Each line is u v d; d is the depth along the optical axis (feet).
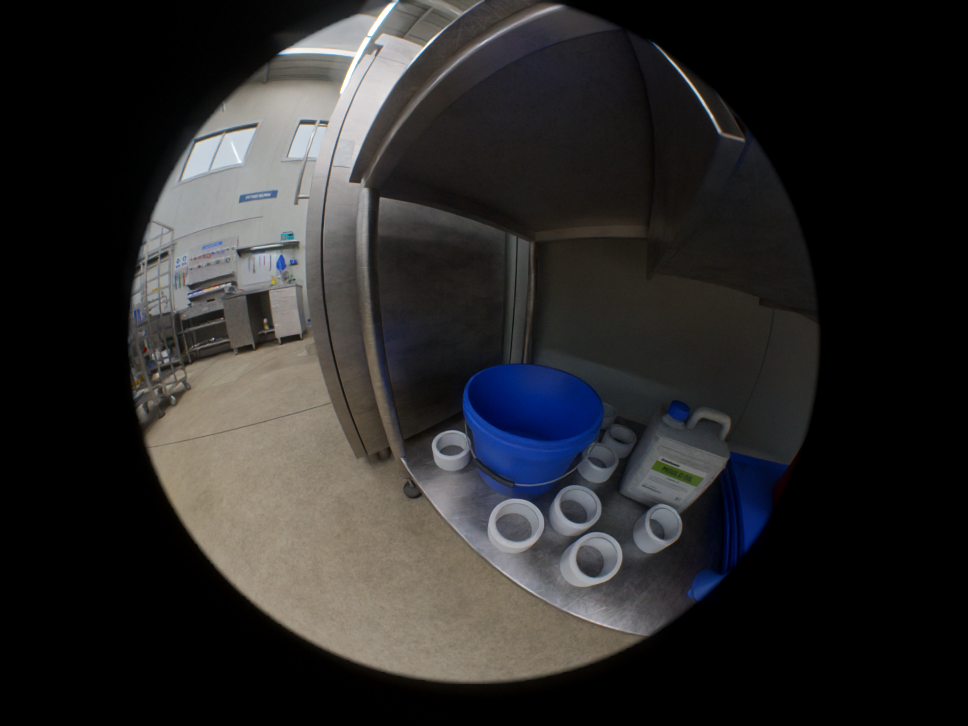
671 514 0.444
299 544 0.573
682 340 1.281
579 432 1.144
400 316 1.695
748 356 0.598
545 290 2.486
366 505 1.305
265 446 1.491
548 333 2.585
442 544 1.045
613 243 1.670
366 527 1.063
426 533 1.139
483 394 1.478
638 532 0.488
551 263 2.327
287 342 6.677
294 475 1.314
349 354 1.414
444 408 2.368
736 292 0.671
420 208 1.542
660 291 1.400
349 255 1.236
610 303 1.870
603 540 0.513
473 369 2.612
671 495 0.538
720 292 0.841
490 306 2.581
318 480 1.400
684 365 1.280
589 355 2.182
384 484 1.615
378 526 1.111
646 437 0.901
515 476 0.897
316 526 0.858
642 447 0.880
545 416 1.566
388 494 1.500
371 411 1.646
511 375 1.602
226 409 1.677
